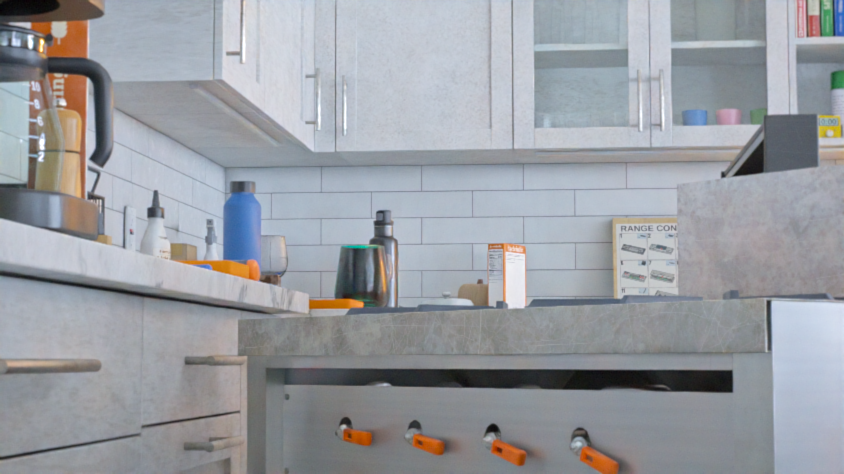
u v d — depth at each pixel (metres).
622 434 1.452
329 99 4.496
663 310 1.371
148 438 1.722
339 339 1.742
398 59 4.495
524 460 1.538
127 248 3.746
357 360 1.735
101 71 1.461
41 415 1.379
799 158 2.449
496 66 4.457
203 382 1.978
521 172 4.757
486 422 1.600
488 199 4.760
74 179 1.714
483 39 4.476
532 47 4.452
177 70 3.339
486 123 4.457
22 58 1.412
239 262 2.160
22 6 1.512
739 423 1.315
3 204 1.343
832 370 1.338
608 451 1.464
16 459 1.318
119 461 1.613
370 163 4.753
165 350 1.797
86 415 1.506
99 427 1.546
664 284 4.578
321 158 4.633
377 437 1.740
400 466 1.706
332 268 4.788
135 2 3.359
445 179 4.777
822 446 1.324
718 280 2.333
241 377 2.201
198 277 1.770
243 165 4.797
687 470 1.388
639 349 1.391
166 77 3.340
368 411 1.755
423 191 4.782
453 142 4.452
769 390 1.292
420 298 4.756
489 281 4.168
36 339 1.368
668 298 1.560
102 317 1.559
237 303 2.026
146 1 3.357
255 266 2.161
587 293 4.710
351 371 2.003
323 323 1.768
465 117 4.463
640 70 4.378
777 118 2.457
